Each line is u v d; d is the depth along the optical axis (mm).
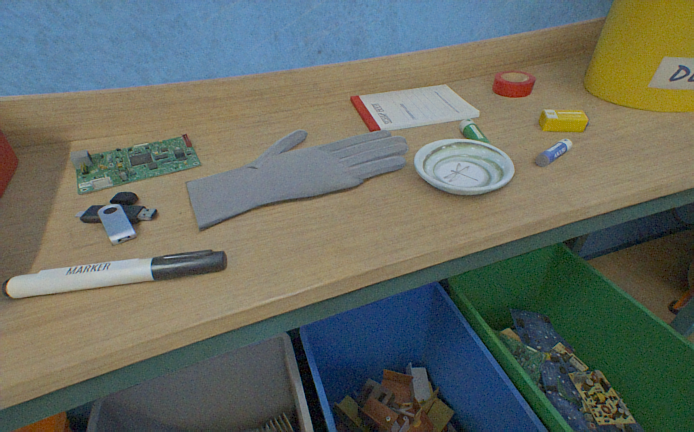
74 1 409
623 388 881
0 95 434
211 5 447
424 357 995
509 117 512
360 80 549
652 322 780
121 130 477
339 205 372
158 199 381
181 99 479
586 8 641
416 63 567
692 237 1239
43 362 254
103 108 457
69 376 257
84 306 285
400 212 363
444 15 555
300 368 909
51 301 290
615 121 494
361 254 321
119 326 272
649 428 855
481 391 758
